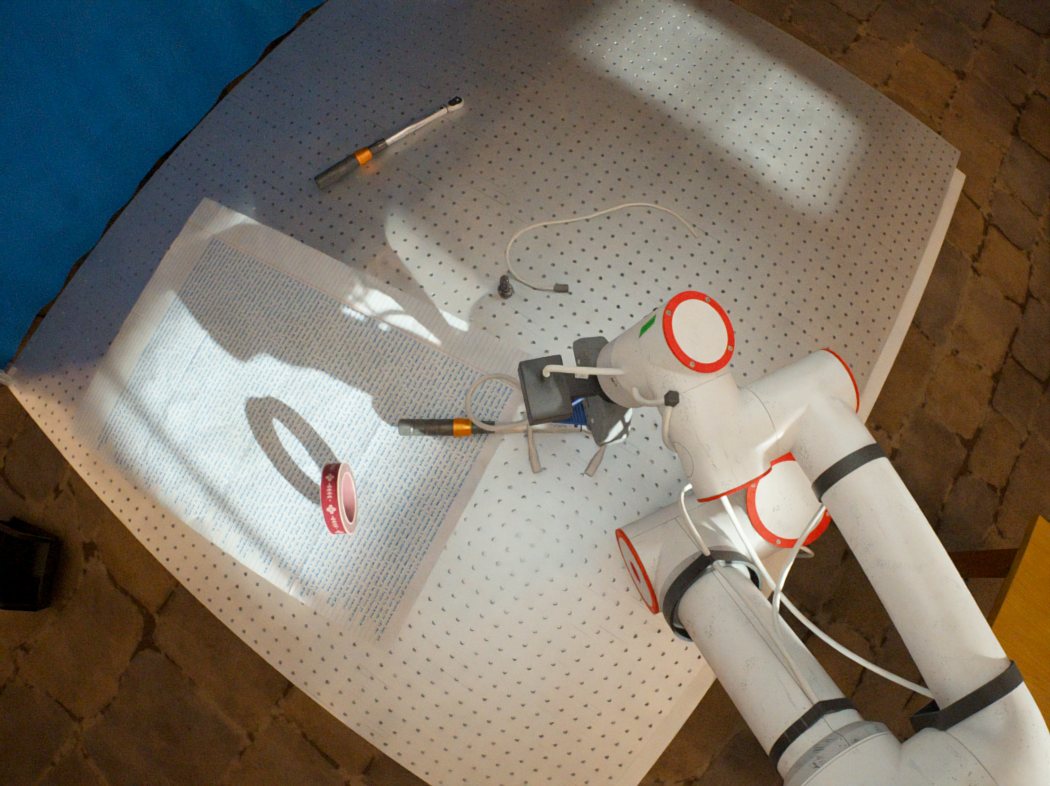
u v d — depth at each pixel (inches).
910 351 76.23
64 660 65.58
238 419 37.77
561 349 38.93
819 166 42.41
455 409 38.01
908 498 20.24
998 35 91.80
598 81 43.84
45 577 64.69
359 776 63.89
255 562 35.71
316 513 36.48
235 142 42.69
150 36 34.12
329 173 40.56
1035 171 84.27
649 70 44.19
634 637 35.16
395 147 42.36
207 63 40.75
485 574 35.77
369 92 43.59
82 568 68.69
